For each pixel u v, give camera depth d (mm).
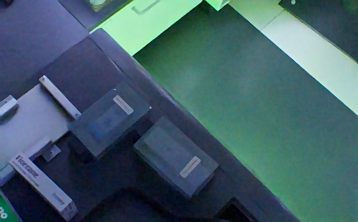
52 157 788
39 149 773
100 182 779
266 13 2180
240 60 2064
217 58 2060
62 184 773
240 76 2031
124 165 794
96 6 1561
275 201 788
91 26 1529
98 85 853
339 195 1840
